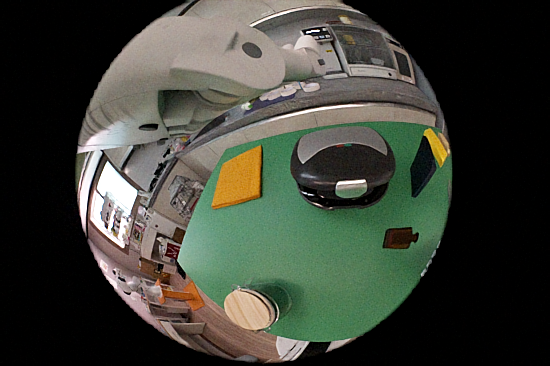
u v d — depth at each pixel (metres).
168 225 1.328
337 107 0.455
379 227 0.151
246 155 0.528
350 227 0.195
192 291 0.853
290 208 0.300
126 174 1.057
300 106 0.515
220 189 0.475
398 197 0.147
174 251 1.152
